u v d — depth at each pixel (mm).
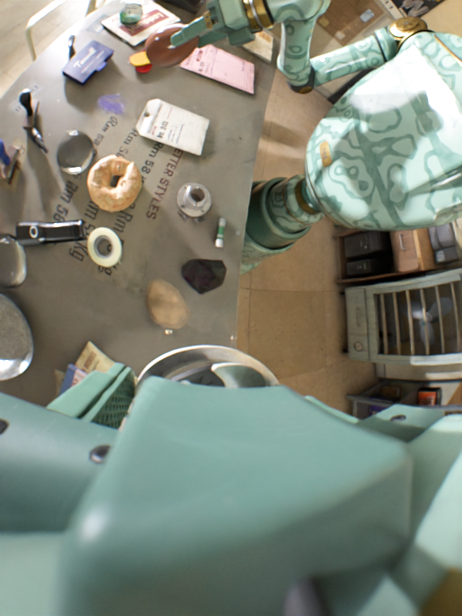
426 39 383
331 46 2249
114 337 127
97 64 241
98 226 193
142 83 333
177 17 468
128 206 244
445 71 321
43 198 122
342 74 523
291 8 260
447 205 299
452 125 286
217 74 493
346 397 957
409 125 341
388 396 916
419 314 1001
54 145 159
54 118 163
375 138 380
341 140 431
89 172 207
